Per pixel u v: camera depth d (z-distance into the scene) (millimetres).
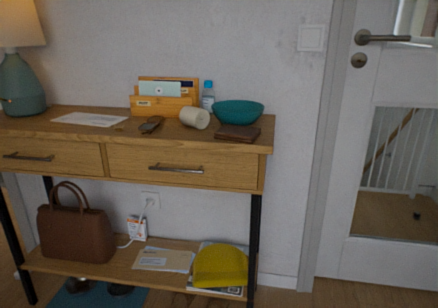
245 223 1266
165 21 1007
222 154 841
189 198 1266
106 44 1071
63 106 1159
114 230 1407
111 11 1024
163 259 1210
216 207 1260
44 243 1193
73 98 1177
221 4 958
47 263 1200
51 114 1052
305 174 1134
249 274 1007
